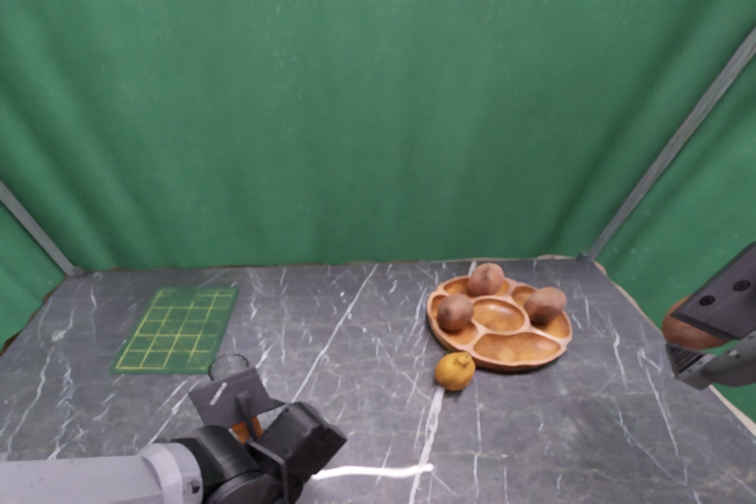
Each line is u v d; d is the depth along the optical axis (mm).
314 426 222
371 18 450
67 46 460
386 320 654
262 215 677
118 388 557
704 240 548
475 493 436
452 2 440
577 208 694
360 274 755
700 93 523
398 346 609
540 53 482
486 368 570
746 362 258
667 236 607
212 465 176
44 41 459
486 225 716
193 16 441
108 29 447
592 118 548
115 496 128
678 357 340
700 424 496
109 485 130
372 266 774
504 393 538
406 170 615
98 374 577
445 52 482
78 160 580
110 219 673
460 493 436
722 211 522
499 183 640
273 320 659
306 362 587
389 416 513
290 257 771
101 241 729
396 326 643
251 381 265
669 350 359
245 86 503
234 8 435
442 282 731
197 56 475
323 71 489
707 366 290
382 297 700
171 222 682
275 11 442
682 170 582
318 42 464
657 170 602
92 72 482
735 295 223
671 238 602
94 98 509
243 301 699
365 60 485
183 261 764
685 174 575
